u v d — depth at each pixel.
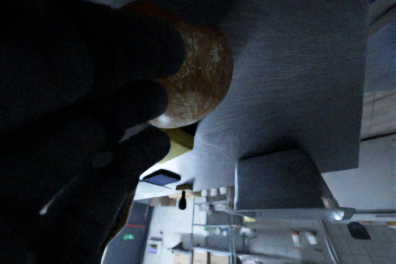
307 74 0.138
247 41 0.117
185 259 2.830
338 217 0.252
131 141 0.072
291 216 0.299
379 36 0.625
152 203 3.770
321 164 0.302
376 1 0.624
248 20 0.105
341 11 0.098
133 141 0.071
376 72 0.758
